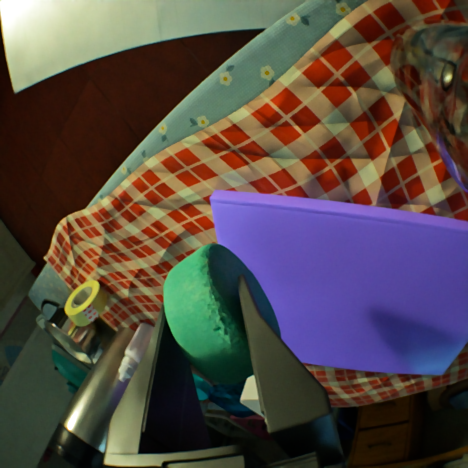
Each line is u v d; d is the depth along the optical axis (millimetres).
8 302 2183
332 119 148
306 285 212
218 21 183
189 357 133
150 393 108
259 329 114
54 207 1830
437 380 251
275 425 80
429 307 183
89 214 265
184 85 1052
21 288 2341
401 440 1011
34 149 1554
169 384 124
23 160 1662
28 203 1949
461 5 76
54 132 1411
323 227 179
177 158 196
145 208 235
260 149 173
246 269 182
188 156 192
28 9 201
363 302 203
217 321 127
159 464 79
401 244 164
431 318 189
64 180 1619
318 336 244
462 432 1029
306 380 88
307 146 162
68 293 409
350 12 110
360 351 239
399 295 188
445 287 168
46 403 669
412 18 96
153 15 191
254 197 189
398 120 133
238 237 207
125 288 324
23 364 662
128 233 261
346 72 129
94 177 1512
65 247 323
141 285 307
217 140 179
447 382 248
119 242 275
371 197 166
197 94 167
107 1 188
